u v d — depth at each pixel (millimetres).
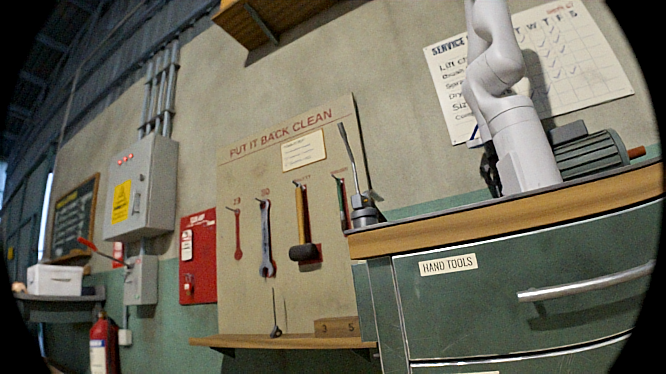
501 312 319
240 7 1330
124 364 1572
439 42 1071
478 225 352
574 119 808
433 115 1029
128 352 1572
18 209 3590
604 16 798
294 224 1158
